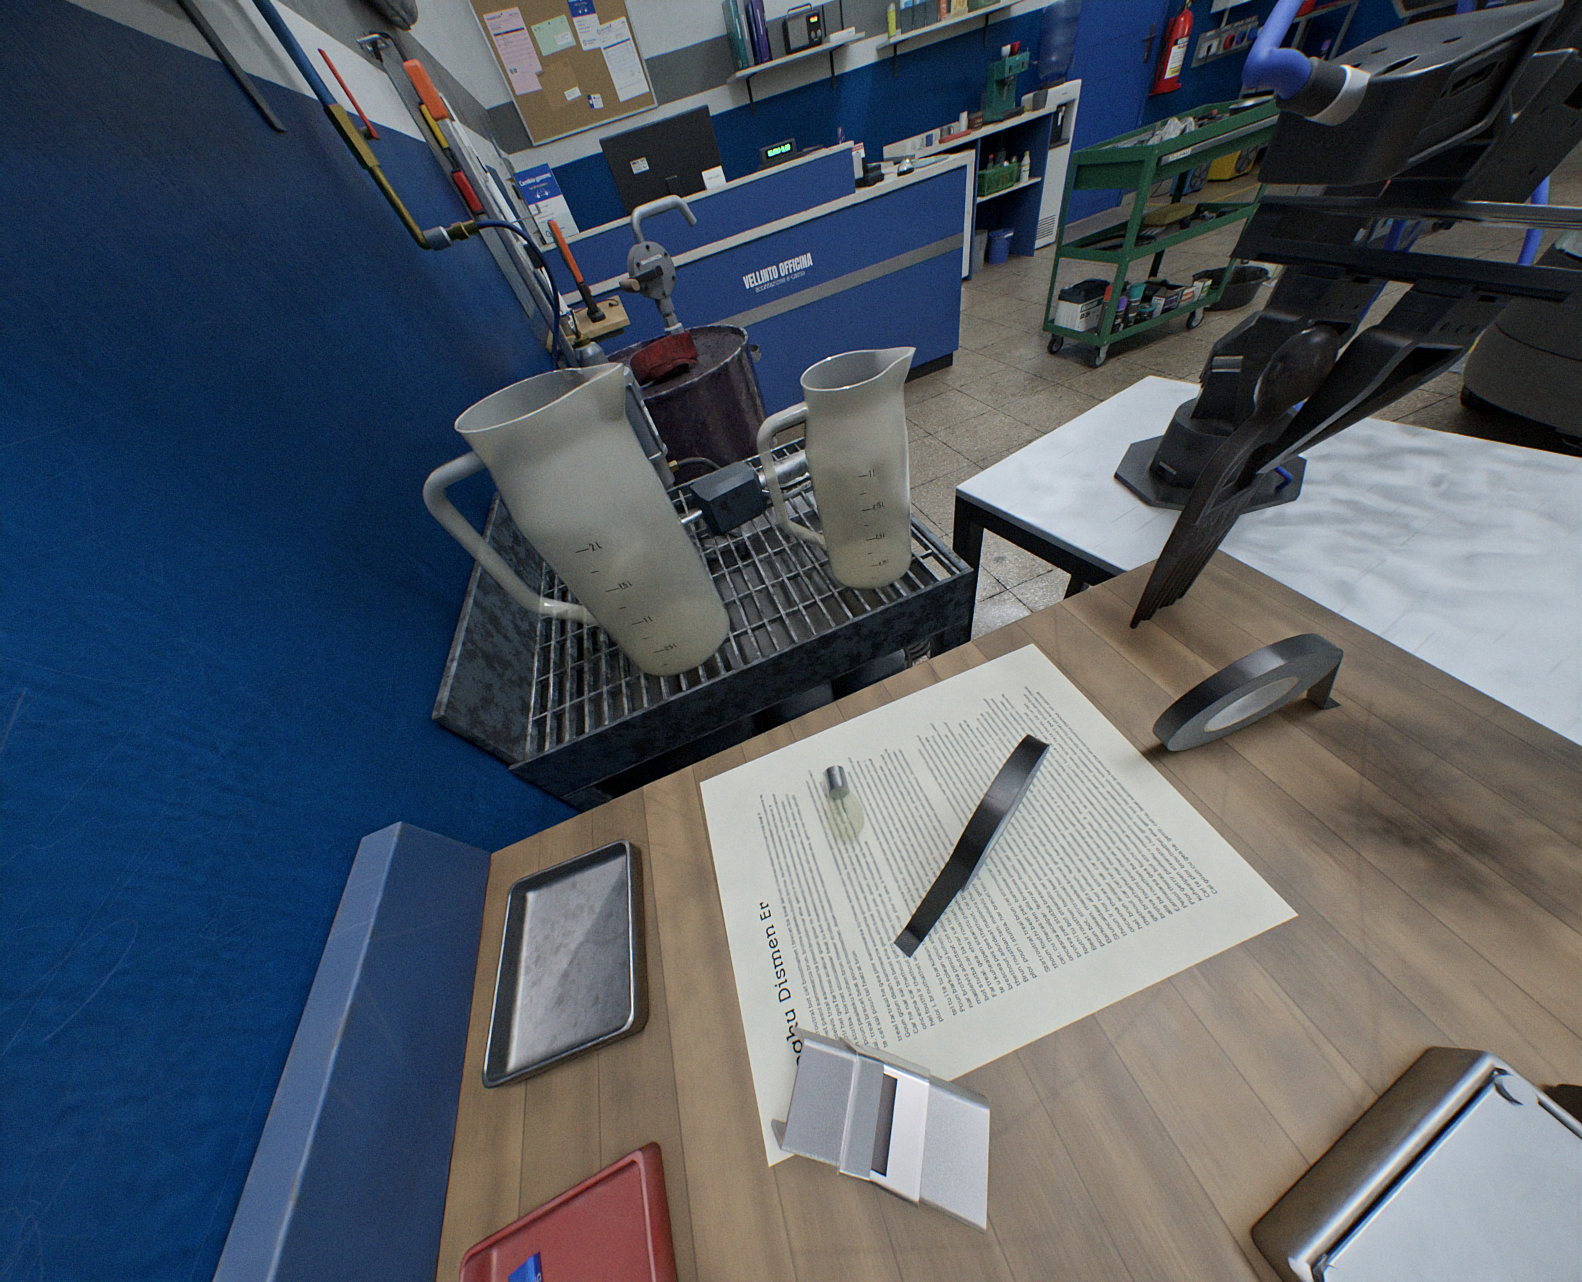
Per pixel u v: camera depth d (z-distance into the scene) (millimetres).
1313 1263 152
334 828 276
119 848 192
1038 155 3604
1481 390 1361
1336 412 219
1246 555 518
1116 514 607
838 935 263
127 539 238
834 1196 200
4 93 271
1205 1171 183
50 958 166
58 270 259
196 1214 173
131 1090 171
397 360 571
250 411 340
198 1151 179
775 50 3033
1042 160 3591
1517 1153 157
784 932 269
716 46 2936
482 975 291
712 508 594
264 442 341
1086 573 598
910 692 359
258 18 596
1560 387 1188
